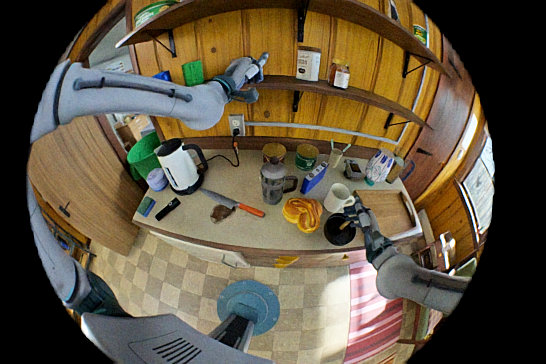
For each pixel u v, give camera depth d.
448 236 0.431
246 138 0.715
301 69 0.376
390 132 0.555
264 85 0.342
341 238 0.419
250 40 0.365
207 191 0.580
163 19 0.163
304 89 0.337
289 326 0.725
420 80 0.255
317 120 0.612
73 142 0.388
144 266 1.009
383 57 0.285
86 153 0.561
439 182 0.711
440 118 0.318
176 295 0.874
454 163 0.454
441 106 0.260
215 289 0.965
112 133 0.855
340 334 0.572
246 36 0.354
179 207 0.533
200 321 0.733
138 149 1.261
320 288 0.937
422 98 0.319
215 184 0.613
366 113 0.523
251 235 0.458
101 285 0.078
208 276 1.044
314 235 0.446
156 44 0.322
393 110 0.304
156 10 0.117
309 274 1.040
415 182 0.805
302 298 0.896
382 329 0.427
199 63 0.368
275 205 0.535
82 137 0.481
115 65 1.009
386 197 0.512
